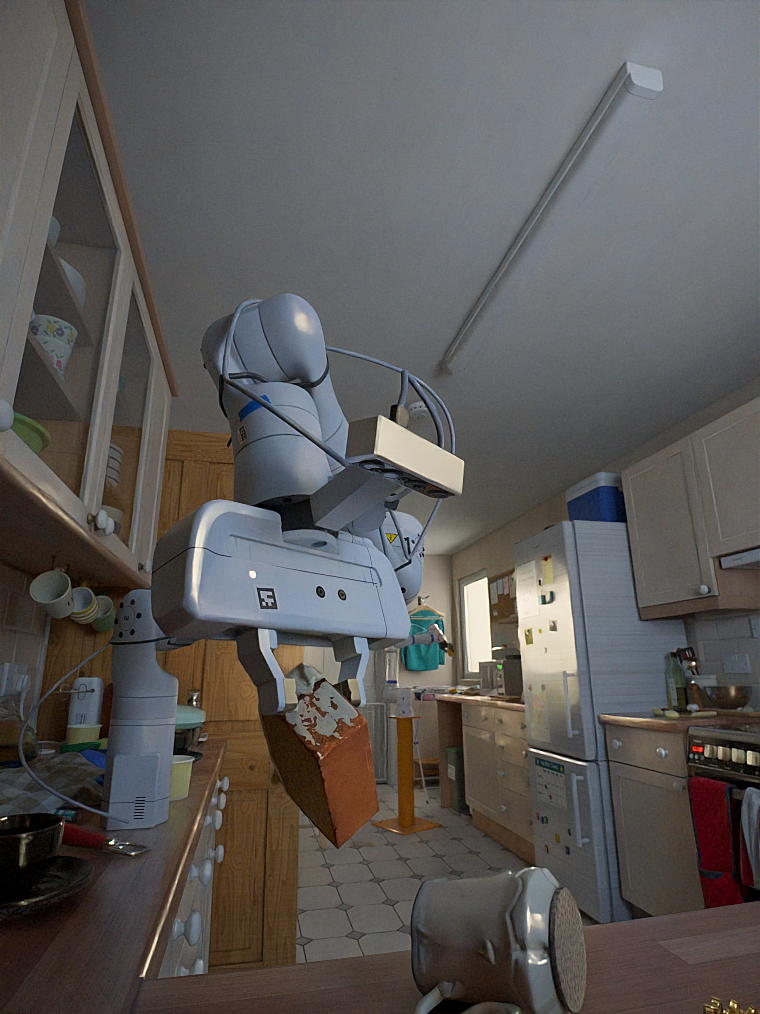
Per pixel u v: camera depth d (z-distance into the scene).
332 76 1.222
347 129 1.346
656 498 2.697
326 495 0.372
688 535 2.480
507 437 3.176
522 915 0.323
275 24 1.117
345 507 0.368
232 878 1.758
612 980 0.373
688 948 0.412
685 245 1.729
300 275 1.853
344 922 2.524
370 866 3.260
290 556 0.371
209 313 2.044
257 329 0.449
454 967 0.334
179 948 0.804
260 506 0.445
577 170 1.388
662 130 1.350
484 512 4.689
